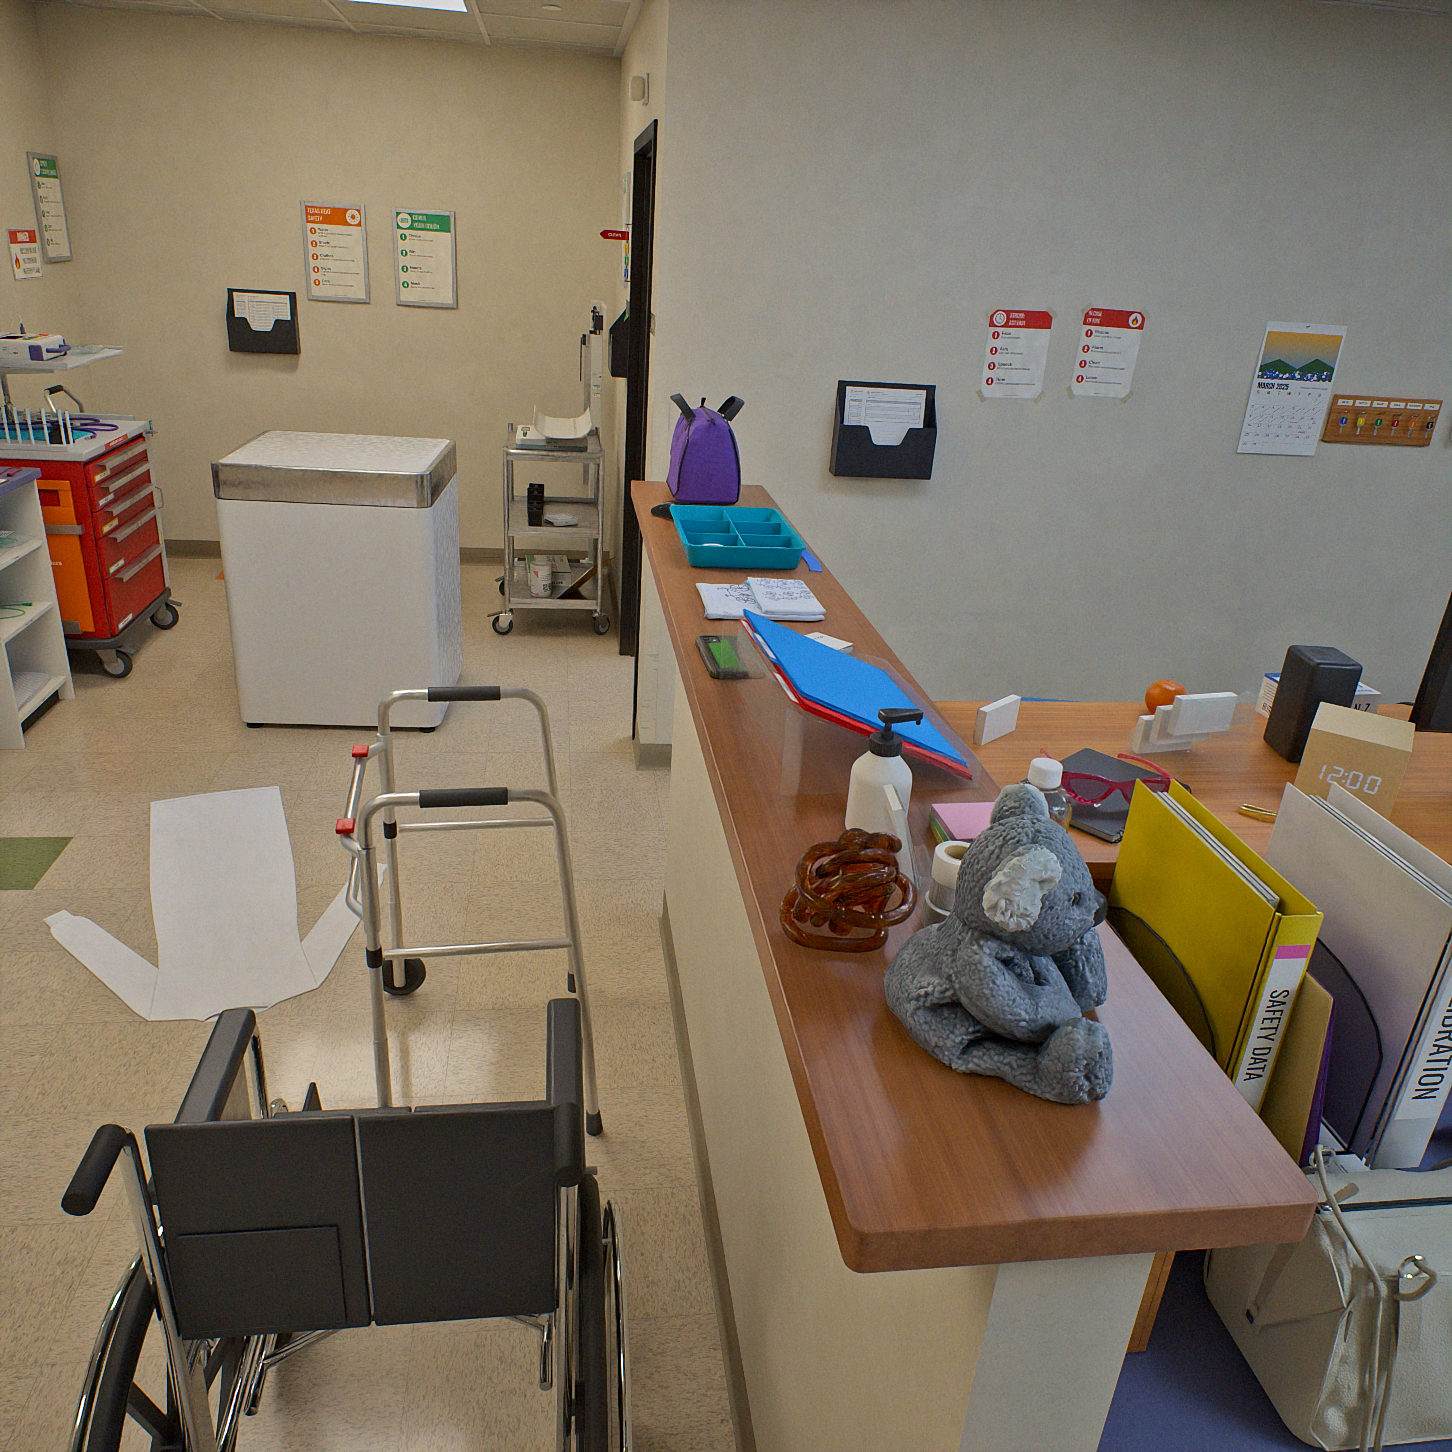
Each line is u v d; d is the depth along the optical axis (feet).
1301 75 11.508
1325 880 3.858
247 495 12.814
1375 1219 3.178
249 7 16.074
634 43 15.095
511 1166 4.404
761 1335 5.623
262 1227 4.356
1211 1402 3.314
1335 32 11.387
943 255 11.737
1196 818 3.870
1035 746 5.119
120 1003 9.090
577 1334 6.050
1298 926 3.230
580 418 18.213
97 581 14.495
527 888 11.049
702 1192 7.669
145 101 17.537
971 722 5.331
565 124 18.458
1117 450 12.863
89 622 14.617
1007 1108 2.687
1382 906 3.592
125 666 15.055
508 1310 4.719
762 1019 5.628
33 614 13.449
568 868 7.191
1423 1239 3.140
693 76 10.759
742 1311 6.185
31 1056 8.471
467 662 16.540
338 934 10.118
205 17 17.150
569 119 18.437
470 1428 6.089
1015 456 12.725
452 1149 4.329
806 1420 4.626
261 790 12.505
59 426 14.160
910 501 12.768
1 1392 6.103
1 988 9.164
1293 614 14.049
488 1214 4.488
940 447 12.563
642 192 14.679
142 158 17.837
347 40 17.579
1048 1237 2.405
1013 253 11.826
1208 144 11.654
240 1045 5.251
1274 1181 2.527
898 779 3.733
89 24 17.046
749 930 6.010
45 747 13.152
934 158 11.346
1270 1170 2.557
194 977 9.422
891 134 11.202
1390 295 12.569
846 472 12.259
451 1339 6.563
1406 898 3.491
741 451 12.274
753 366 11.927
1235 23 11.225
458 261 19.063
